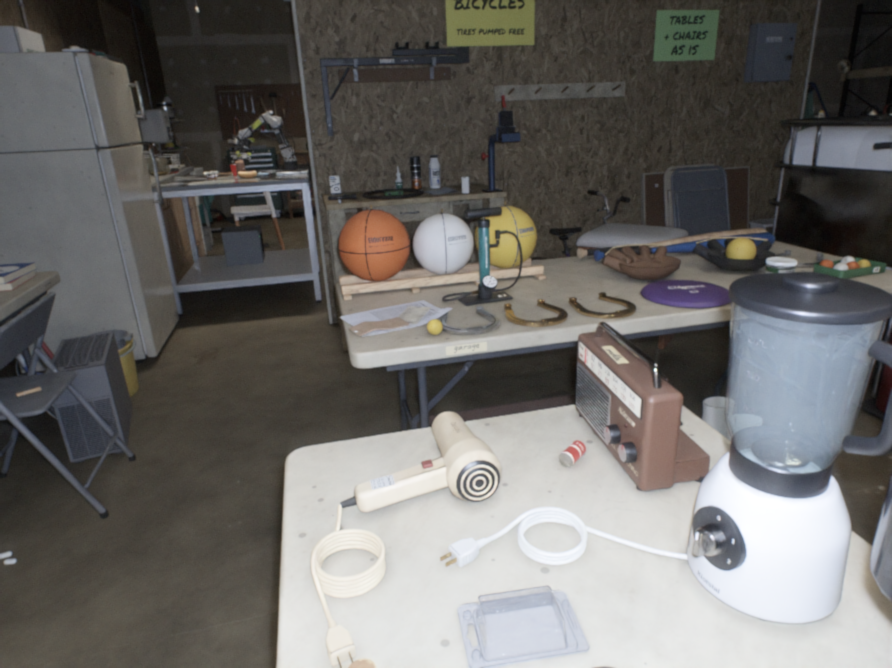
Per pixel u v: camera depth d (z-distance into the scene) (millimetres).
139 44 6791
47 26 4296
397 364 1548
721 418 2205
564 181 4046
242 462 2398
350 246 1880
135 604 1706
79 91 2922
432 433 1089
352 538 797
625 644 645
